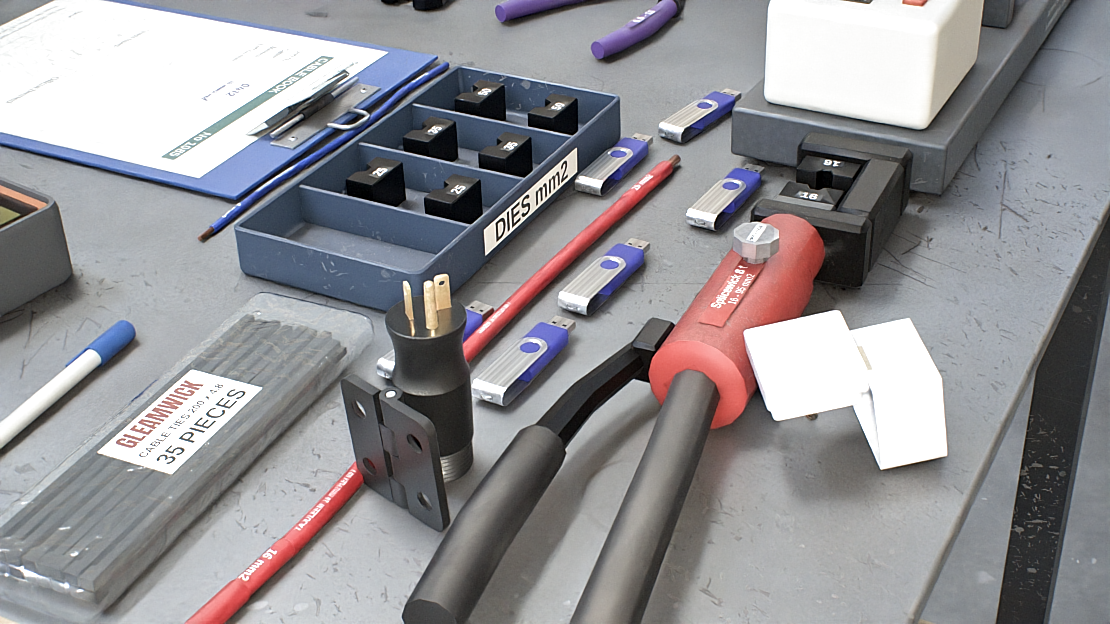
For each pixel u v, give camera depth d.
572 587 0.641
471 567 0.606
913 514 0.673
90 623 0.632
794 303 0.764
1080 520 2.042
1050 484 1.461
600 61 1.095
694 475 0.700
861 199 0.826
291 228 0.892
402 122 0.974
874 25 0.874
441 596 0.589
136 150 0.985
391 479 0.679
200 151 0.980
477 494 0.641
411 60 1.092
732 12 1.164
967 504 0.680
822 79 0.905
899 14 0.874
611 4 1.185
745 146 0.940
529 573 0.649
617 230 0.891
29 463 0.723
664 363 0.717
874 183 0.840
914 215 0.895
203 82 1.072
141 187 0.953
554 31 1.143
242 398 0.728
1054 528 1.483
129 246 0.892
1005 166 0.943
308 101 0.993
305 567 0.656
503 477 0.647
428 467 0.648
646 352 0.730
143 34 1.150
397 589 0.643
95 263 0.877
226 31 1.150
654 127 1.003
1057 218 0.887
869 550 0.654
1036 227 0.879
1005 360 0.769
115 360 0.793
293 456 0.721
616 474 0.703
